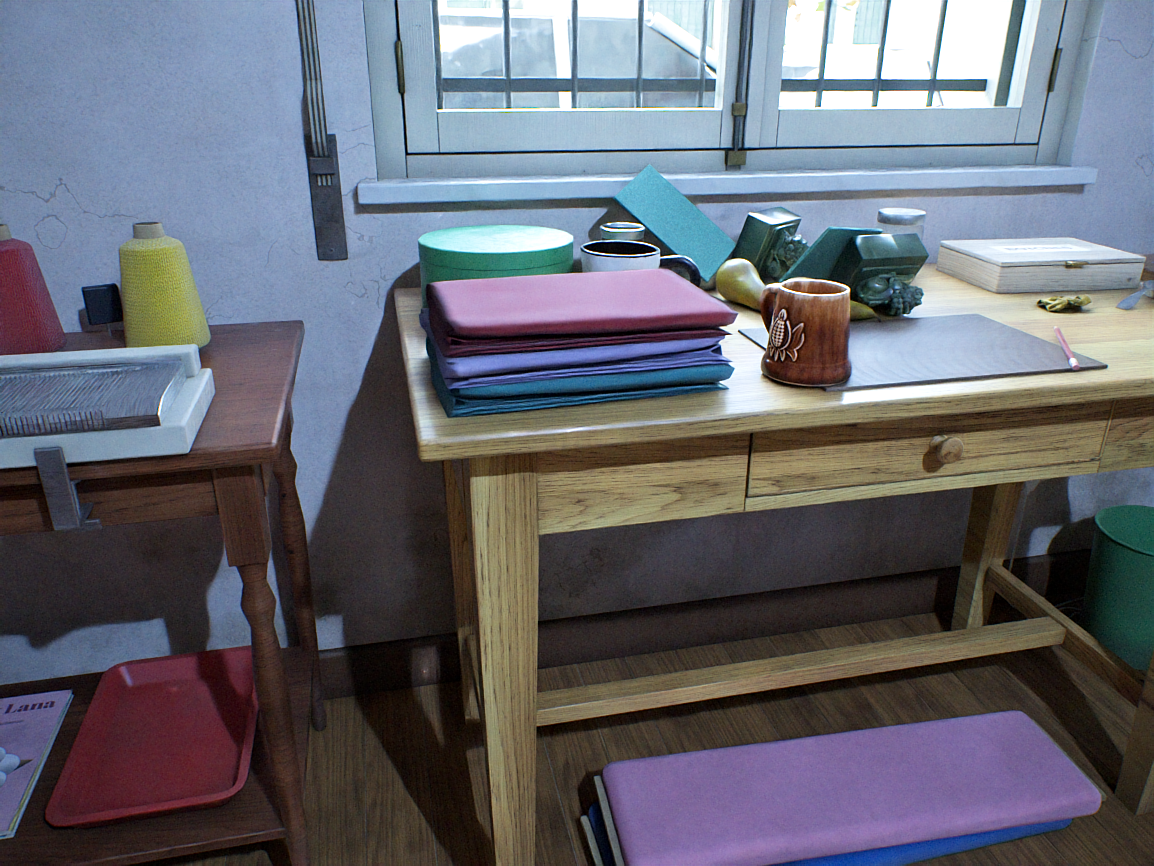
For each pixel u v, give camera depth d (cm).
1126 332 111.0
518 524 89.2
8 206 119.1
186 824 111.8
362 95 123.8
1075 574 191.1
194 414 88.3
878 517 174.3
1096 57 147.3
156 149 120.5
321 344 135.9
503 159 135.0
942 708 157.8
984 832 127.3
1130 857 128.1
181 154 121.5
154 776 118.9
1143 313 119.7
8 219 119.7
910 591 181.9
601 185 133.0
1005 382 93.0
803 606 176.8
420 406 85.7
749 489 94.8
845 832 120.8
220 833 110.5
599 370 85.9
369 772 142.9
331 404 140.0
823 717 155.5
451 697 160.0
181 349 95.3
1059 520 185.9
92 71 115.4
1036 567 187.6
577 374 84.9
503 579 91.4
